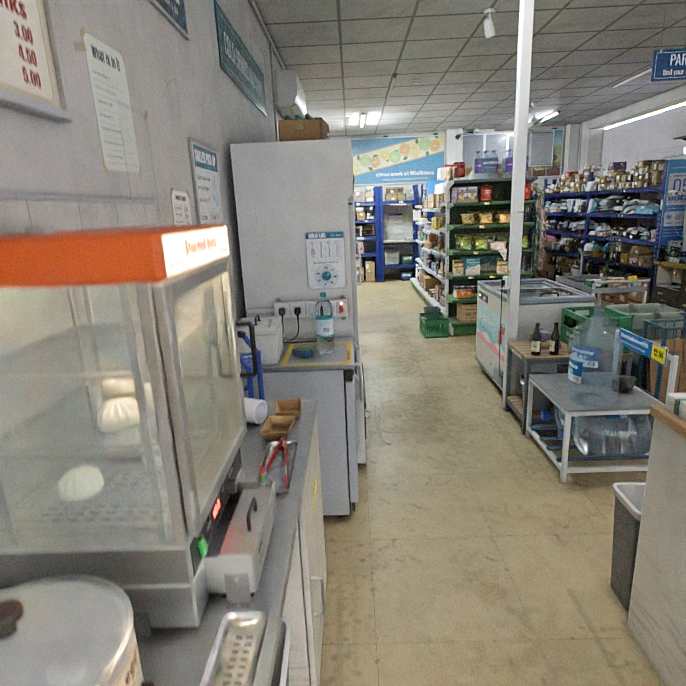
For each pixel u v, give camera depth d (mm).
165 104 1846
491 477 2944
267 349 2375
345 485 2537
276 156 2634
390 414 3899
